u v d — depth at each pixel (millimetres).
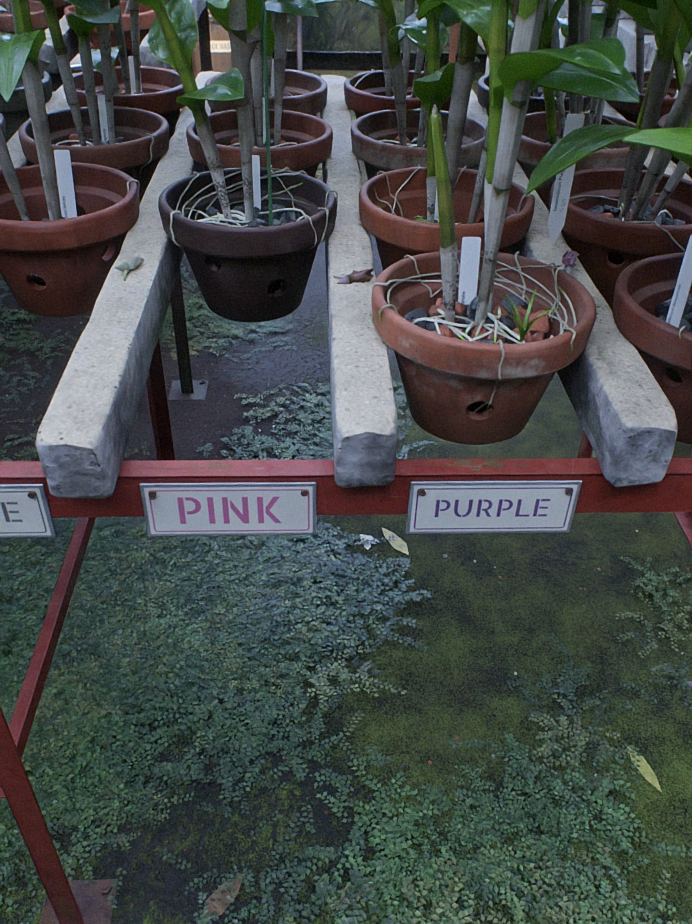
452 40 4564
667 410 585
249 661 1375
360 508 628
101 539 1607
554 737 1276
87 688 1325
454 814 1178
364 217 821
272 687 1335
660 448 583
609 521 1694
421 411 685
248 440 1880
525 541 1641
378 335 661
